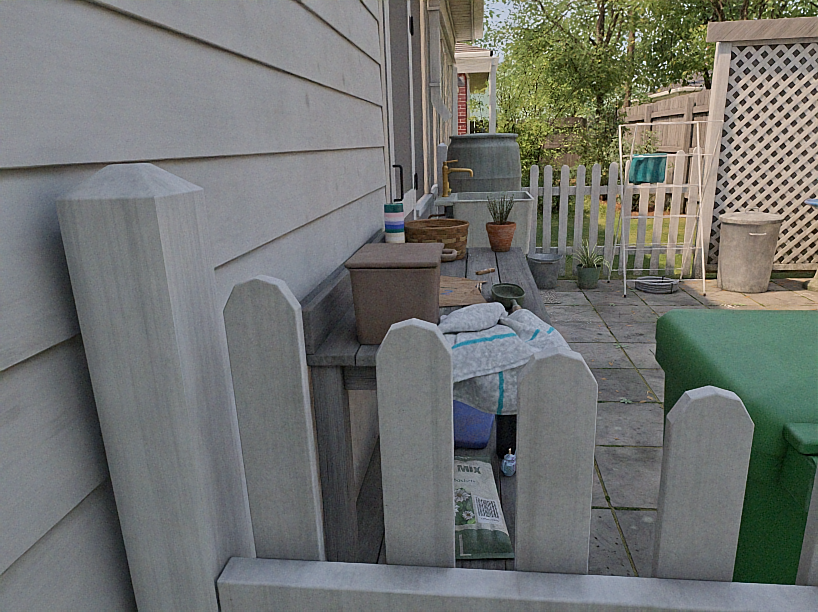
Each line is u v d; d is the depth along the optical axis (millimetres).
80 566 525
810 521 520
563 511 532
